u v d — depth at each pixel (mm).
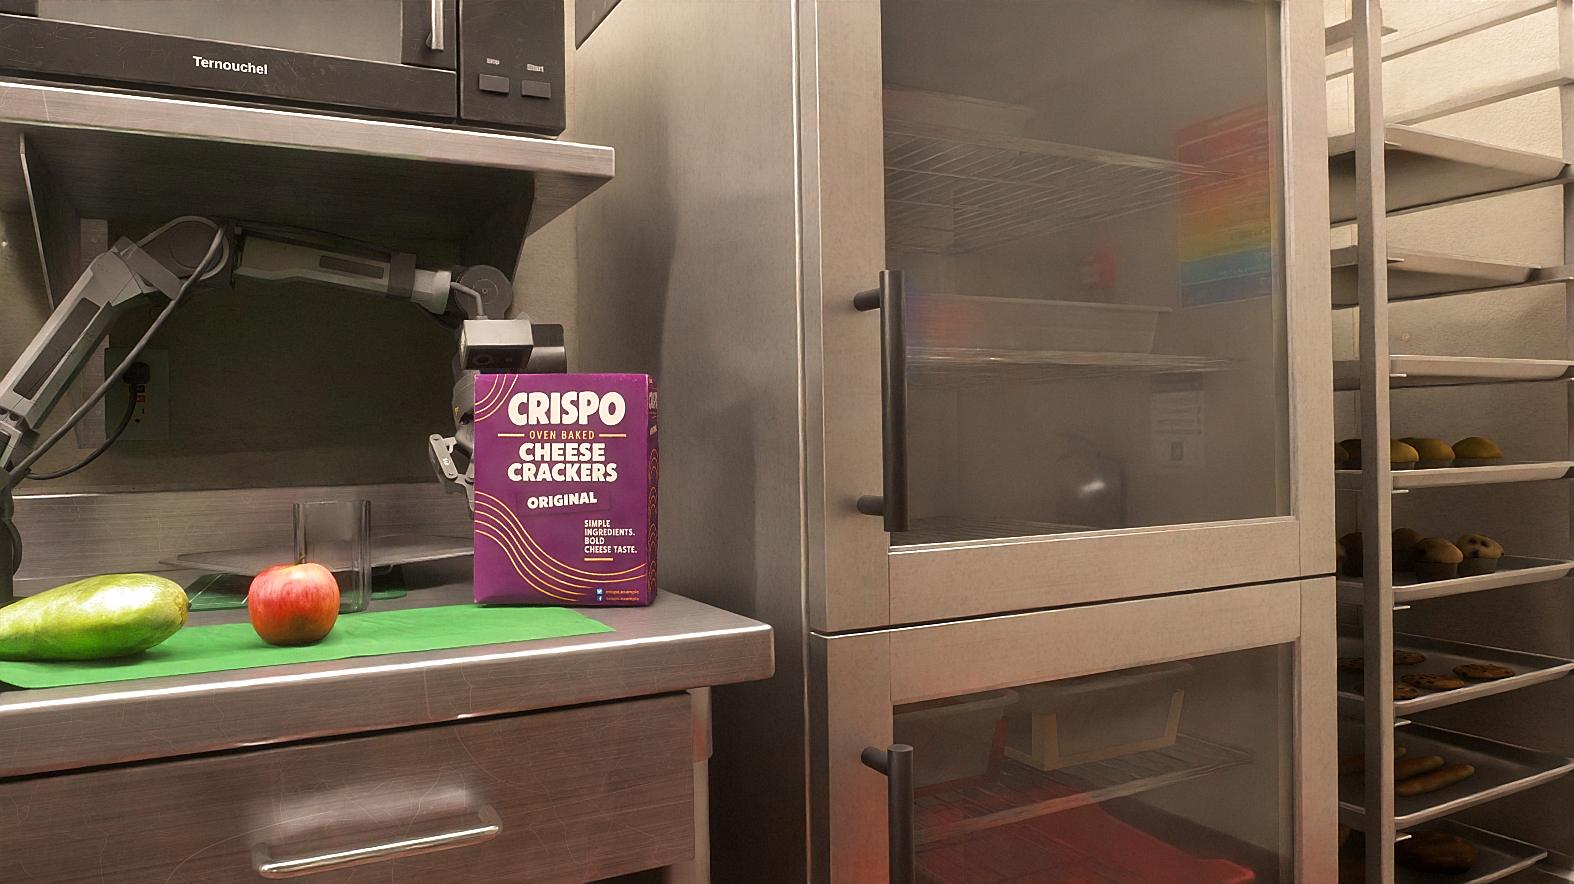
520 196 1198
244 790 706
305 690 713
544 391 977
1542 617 1803
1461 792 1500
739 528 1079
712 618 911
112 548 1288
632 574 974
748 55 1044
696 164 1162
